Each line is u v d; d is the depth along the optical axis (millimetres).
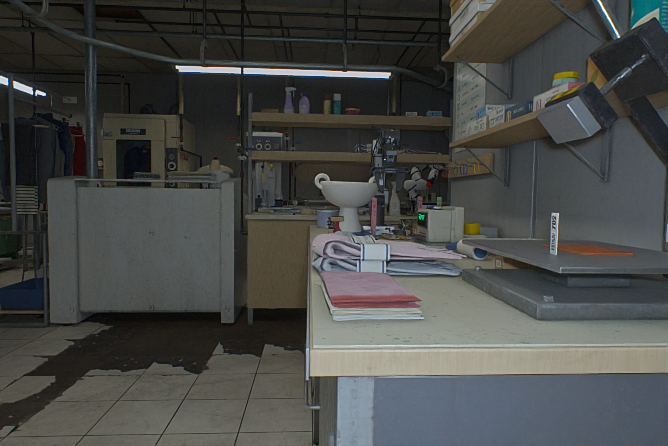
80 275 3505
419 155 3609
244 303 4150
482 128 1557
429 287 761
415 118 3590
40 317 3761
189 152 5732
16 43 5216
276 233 3575
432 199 6285
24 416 2094
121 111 6190
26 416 2094
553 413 484
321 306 618
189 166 5952
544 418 484
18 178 3475
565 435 486
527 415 482
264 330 3472
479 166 1913
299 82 6538
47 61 5925
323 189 1864
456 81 2288
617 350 473
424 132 6695
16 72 6067
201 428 2002
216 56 5559
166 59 2779
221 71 4847
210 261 3562
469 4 1483
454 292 723
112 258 3513
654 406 491
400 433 474
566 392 483
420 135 6693
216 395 2333
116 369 2674
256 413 2146
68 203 3430
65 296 3468
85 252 3498
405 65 5859
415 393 473
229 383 2484
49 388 2401
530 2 1192
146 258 3530
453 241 1462
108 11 4448
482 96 1928
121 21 3921
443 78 6464
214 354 2941
